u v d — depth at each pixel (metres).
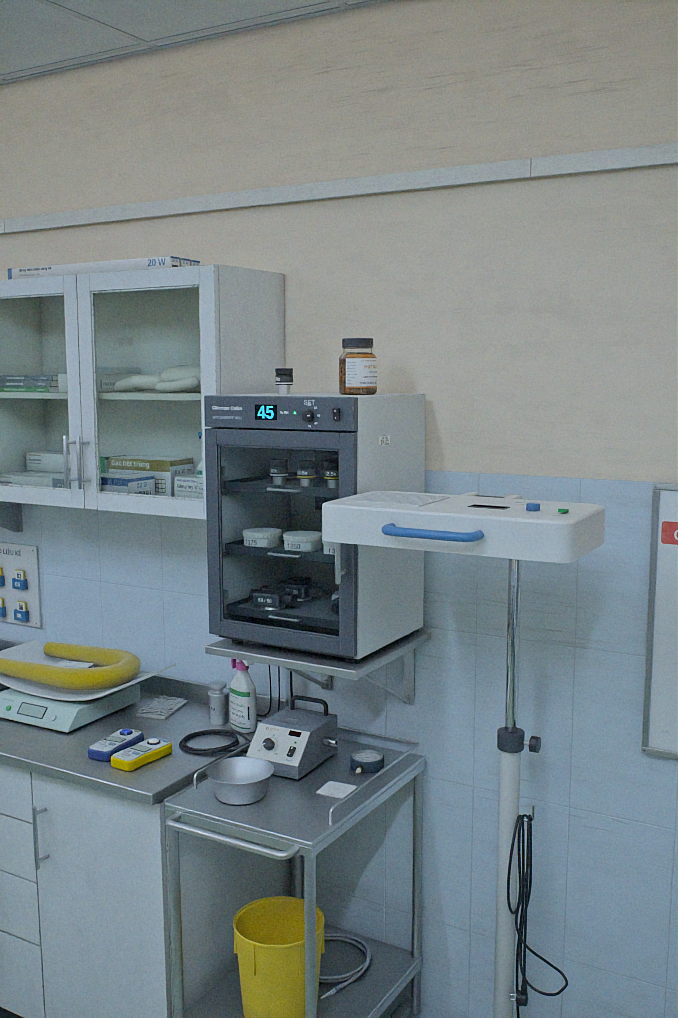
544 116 2.225
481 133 2.304
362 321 2.521
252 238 2.656
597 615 2.305
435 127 2.358
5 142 3.070
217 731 2.662
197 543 2.876
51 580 3.199
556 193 2.234
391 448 2.286
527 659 2.406
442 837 2.586
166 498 2.523
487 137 2.298
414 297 2.440
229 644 2.412
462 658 2.494
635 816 2.317
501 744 2.306
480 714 2.487
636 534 2.236
